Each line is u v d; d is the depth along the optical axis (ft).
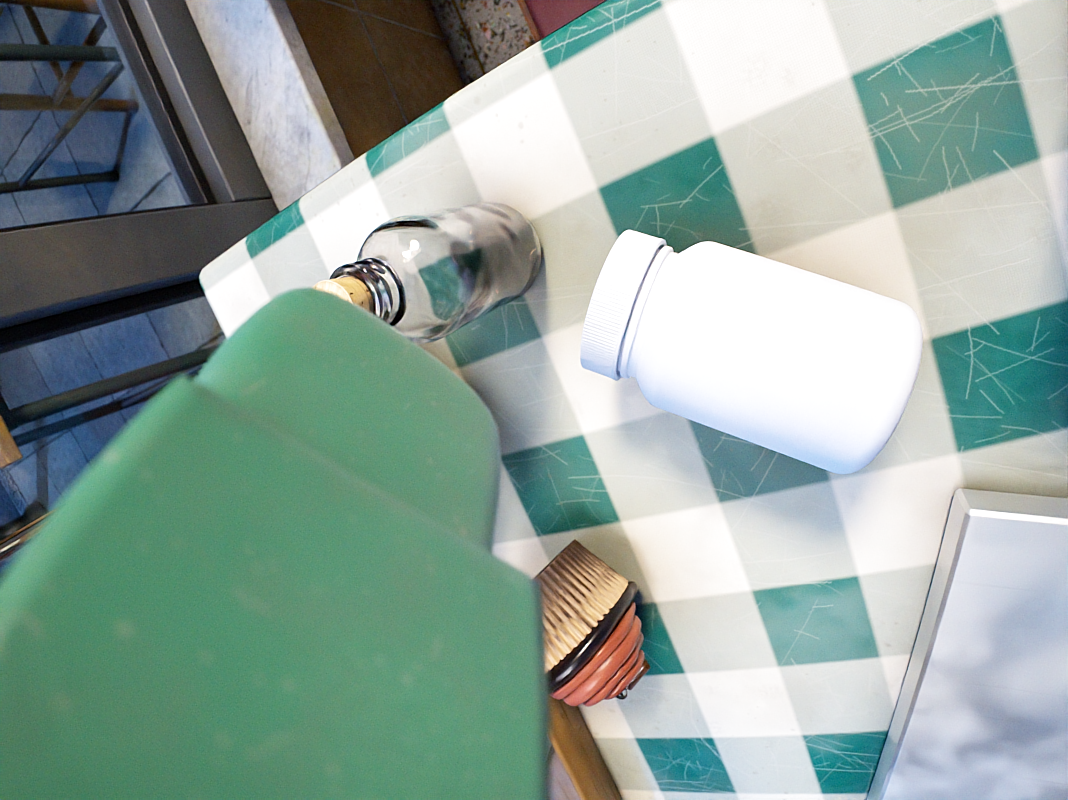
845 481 0.694
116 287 1.336
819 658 0.795
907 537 0.688
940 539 0.673
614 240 0.696
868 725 0.805
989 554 0.599
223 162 1.712
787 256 0.630
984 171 0.530
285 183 1.821
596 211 0.692
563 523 0.876
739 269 0.527
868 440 0.491
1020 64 0.486
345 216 0.826
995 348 0.581
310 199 0.841
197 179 1.699
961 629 0.640
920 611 0.714
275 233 0.885
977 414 0.610
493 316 0.794
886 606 0.730
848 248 0.604
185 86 1.647
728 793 0.960
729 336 0.509
